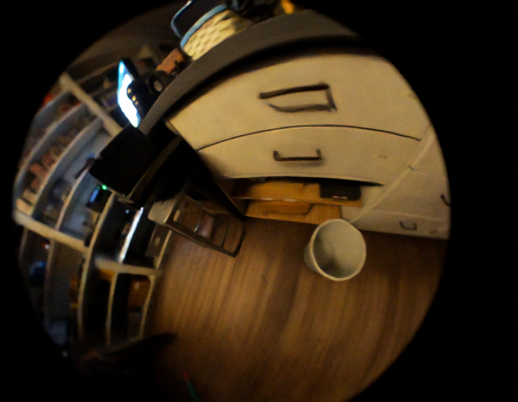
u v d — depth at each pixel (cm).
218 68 9.8
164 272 104.5
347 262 33.5
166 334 61.2
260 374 28.8
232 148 30.3
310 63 5.9
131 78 16.3
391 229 24.8
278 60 7.4
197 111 20.7
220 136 27.2
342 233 38.5
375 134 8.9
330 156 20.2
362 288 31.3
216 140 28.9
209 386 28.6
